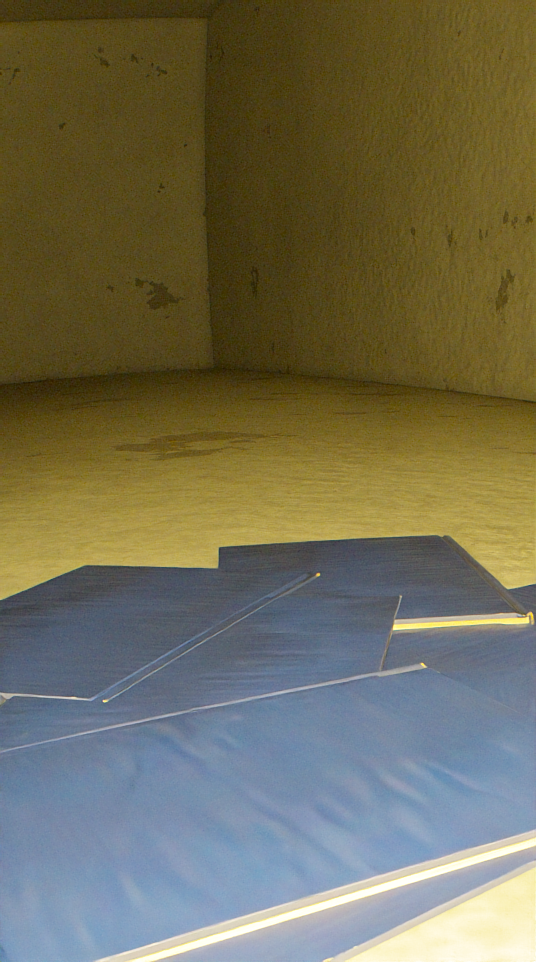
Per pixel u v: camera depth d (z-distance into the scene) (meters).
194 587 0.447
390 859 0.228
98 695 0.320
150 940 0.197
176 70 3.095
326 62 2.157
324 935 0.212
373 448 1.027
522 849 0.247
